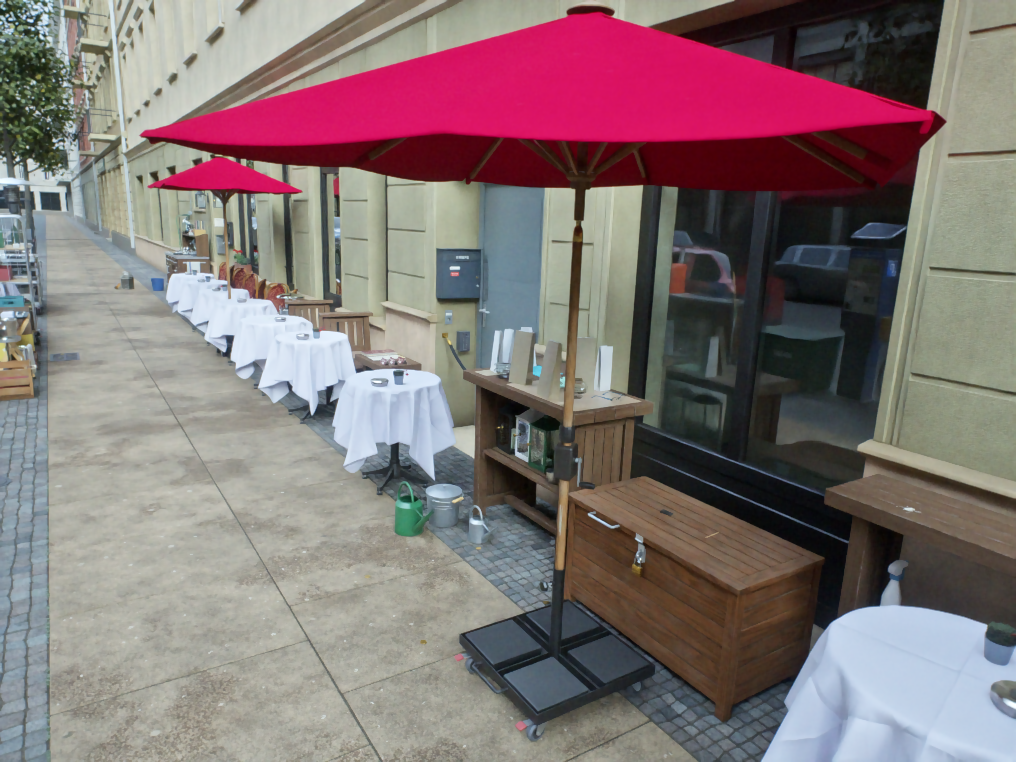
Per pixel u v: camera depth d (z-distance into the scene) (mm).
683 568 2743
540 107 1566
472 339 6124
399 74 1991
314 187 8219
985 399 2394
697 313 4775
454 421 6203
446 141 2871
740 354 3519
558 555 2684
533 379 4044
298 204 8723
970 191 2372
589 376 3763
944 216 2448
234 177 8153
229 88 10562
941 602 2557
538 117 1515
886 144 1591
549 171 3276
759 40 4544
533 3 4309
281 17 8666
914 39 4145
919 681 1734
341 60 7049
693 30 3572
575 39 1984
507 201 5526
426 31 5508
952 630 1961
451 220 5772
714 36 3462
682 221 4517
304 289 8857
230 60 11086
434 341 5927
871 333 4533
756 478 3505
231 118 1881
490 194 5732
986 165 2325
